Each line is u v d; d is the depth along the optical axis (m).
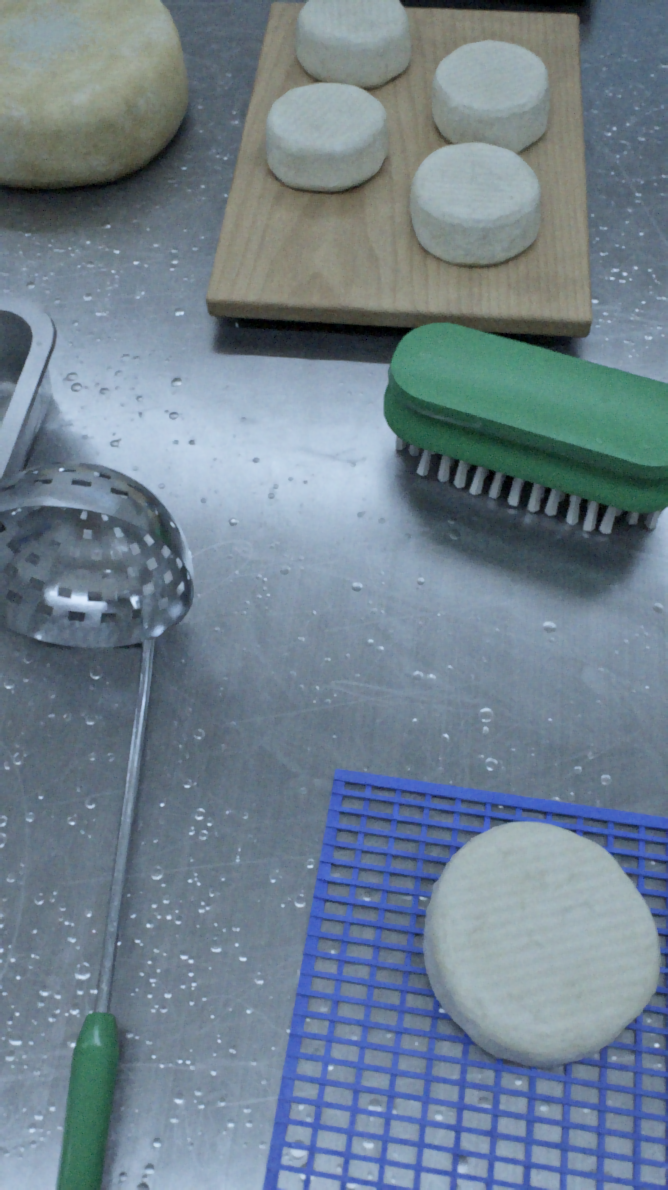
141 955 0.516
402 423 0.632
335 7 0.821
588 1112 0.477
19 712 0.585
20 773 0.566
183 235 0.788
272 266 0.726
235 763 0.567
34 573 0.605
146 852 0.542
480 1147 0.470
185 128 0.855
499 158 0.723
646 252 0.772
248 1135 0.474
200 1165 0.468
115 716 0.583
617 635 0.606
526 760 0.566
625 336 0.729
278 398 0.703
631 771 0.562
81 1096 0.455
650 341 0.726
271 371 0.715
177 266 0.770
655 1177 0.464
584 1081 0.480
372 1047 0.489
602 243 0.778
